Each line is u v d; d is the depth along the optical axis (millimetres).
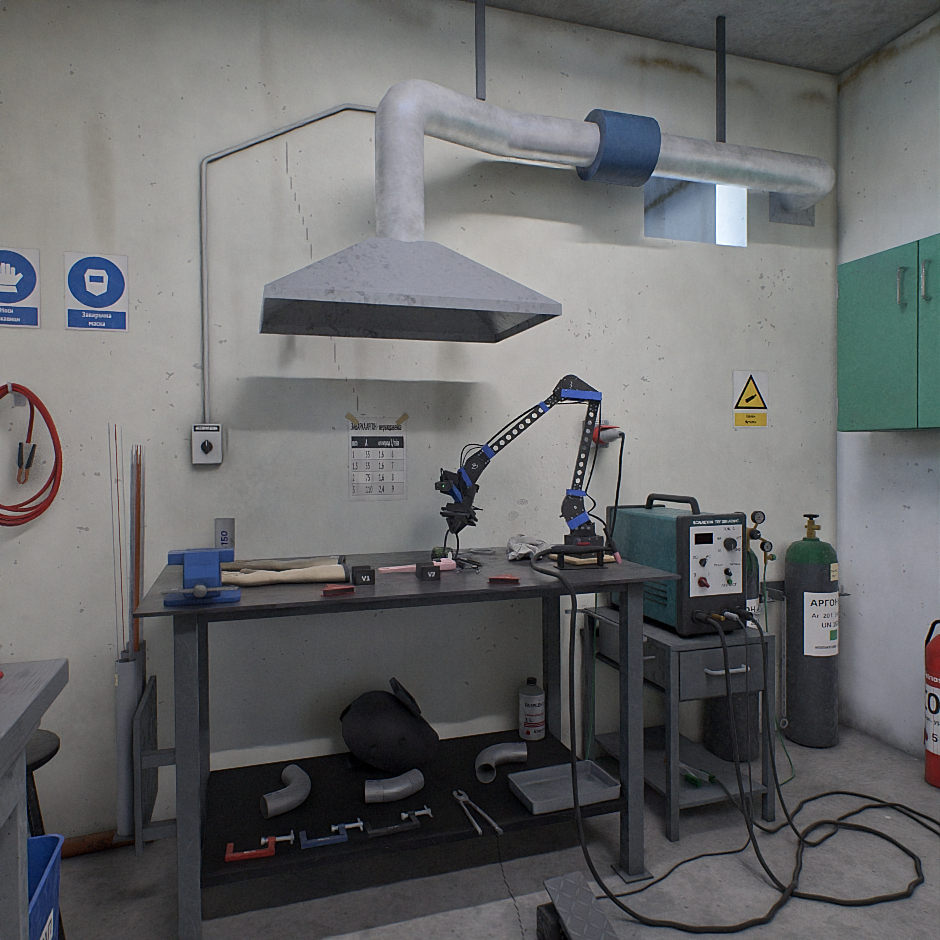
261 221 2394
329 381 2472
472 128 2268
